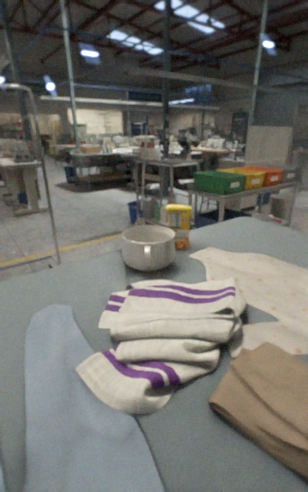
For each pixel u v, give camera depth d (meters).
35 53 12.065
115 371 0.316
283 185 2.822
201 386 0.306
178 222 0.644
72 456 0.234
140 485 0.218
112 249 2.877
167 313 0.402
